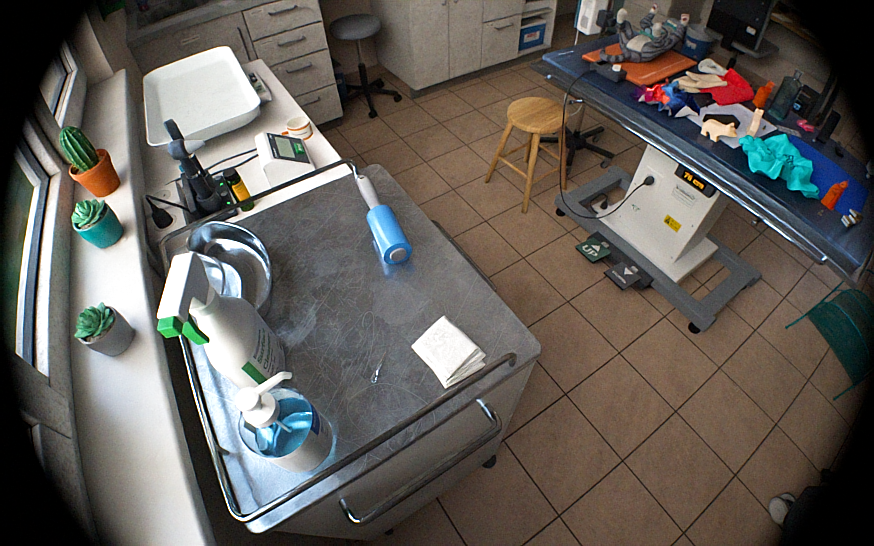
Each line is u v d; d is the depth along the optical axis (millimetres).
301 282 649
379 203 713
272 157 829
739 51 2458
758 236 1897
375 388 535
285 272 663
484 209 2046
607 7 1644
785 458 1239
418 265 665
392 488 686
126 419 445
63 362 470
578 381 1468
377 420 509
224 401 526
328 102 2328
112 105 956
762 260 1798
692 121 1202
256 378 473
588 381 1467
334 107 2374
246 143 1000
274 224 734
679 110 1206
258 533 427
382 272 658
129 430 436
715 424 1341
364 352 569
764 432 1306
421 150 2371
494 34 2643
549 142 2252
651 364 1498
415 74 2530
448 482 1048
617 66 1338
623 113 1310
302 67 2061
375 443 449
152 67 1661
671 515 1170
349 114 2647
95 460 411
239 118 931
